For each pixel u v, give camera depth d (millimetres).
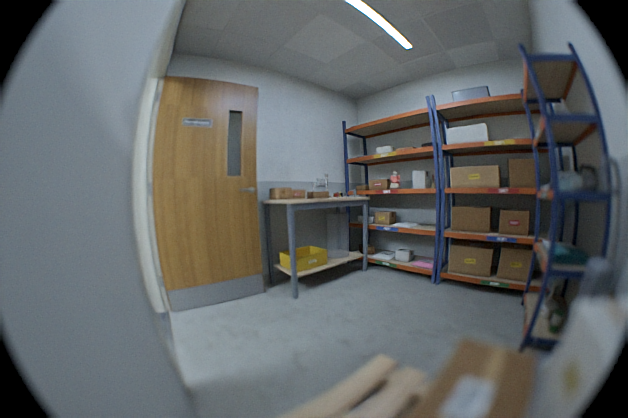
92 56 107
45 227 79
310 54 1789
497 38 931
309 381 818
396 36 1337
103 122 230
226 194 1672
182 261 1440
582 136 450
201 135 1495
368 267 2558
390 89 2485
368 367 783
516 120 1312
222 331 1227
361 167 3060
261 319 1434
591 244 422
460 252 1665
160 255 1324
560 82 468
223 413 551
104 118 231
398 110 2453
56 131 86
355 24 1293
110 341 170
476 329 981
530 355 290
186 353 920
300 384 796
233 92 1625
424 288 1779
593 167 359
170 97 1275
